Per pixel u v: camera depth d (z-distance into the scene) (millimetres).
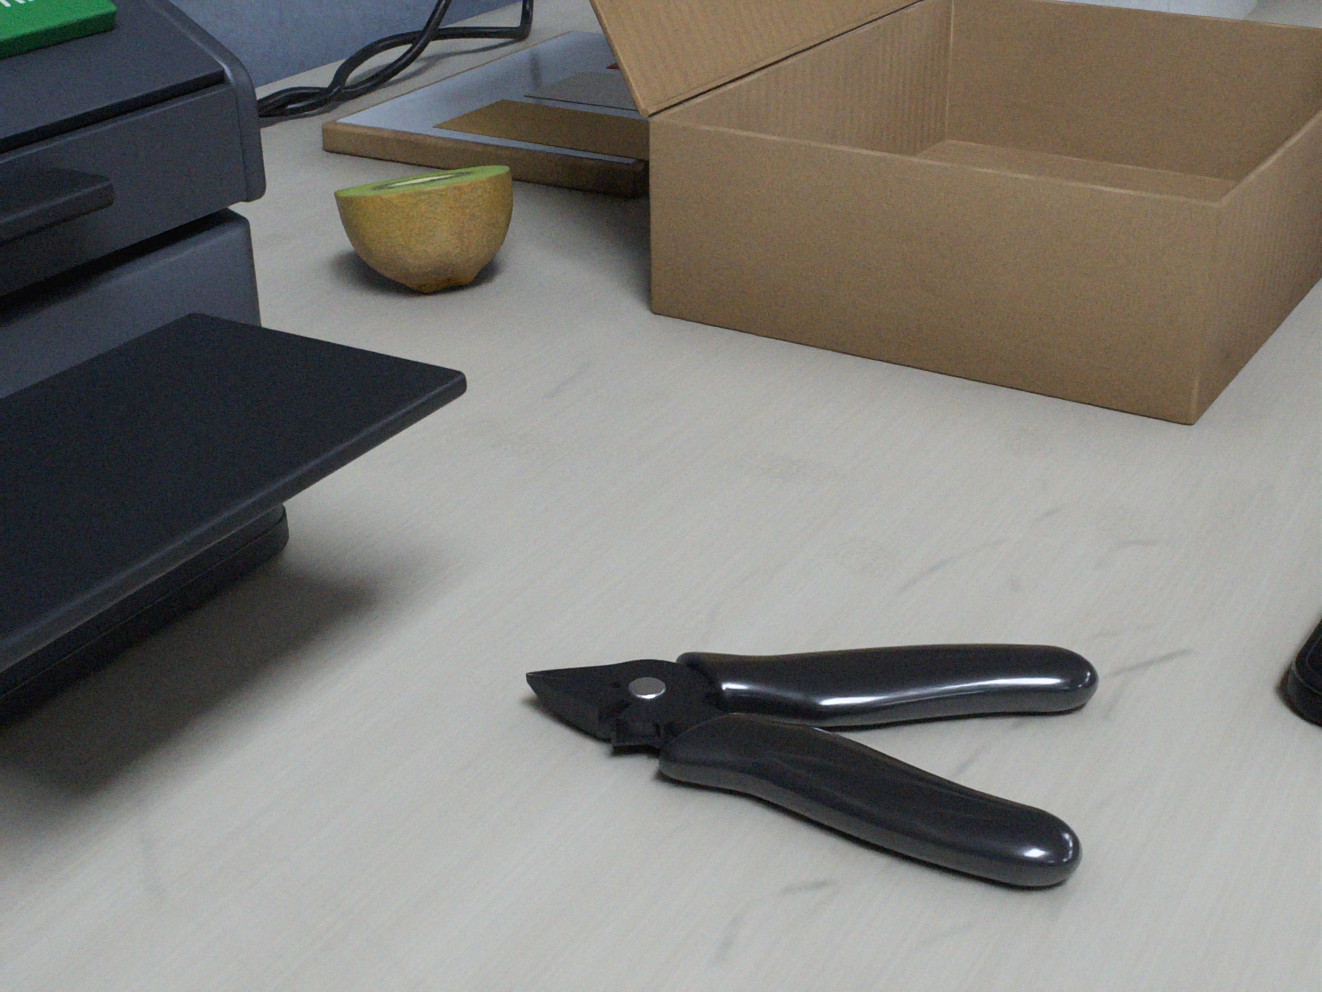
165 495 316
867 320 552
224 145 394
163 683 396
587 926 323
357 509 470
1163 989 307
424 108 779
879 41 687
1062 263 511
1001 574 436
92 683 396
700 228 570
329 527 461
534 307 600
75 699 390
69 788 361
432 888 333
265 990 309
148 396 355
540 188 718
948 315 537
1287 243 559
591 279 623
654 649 407
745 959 315
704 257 574
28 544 300
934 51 733
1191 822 348
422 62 909
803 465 491
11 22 360
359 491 479
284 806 355
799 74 639
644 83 567
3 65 359
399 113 772
